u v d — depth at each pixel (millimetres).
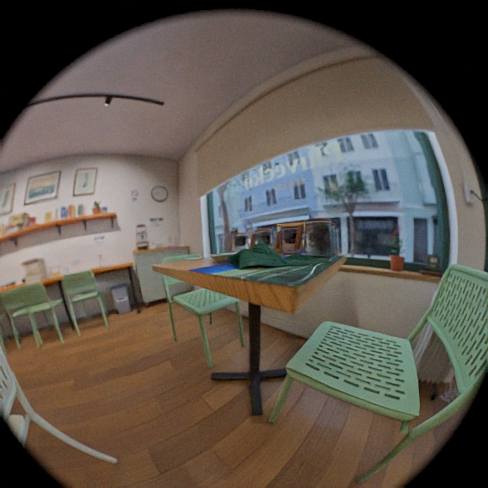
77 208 1278
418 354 293
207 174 1618
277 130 806
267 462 261
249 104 846
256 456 295
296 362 368
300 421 428
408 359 197
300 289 134
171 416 487
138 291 2219
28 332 676
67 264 1307
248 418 495
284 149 838
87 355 790
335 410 421
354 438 235
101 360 788
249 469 238
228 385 721
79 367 625
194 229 2182
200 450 325
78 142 740
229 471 233
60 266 1218
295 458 253
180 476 188
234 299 990
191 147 1875
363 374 244
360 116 326
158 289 2082
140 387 640
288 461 247
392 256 543
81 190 1238
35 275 805
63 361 600
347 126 433
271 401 581
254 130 956
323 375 291
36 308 663
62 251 1219
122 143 1278
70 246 1312
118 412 420
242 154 1144
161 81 484
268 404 565
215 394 656
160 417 468
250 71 499
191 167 1966
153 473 170
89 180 1284
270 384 699
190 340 1210
